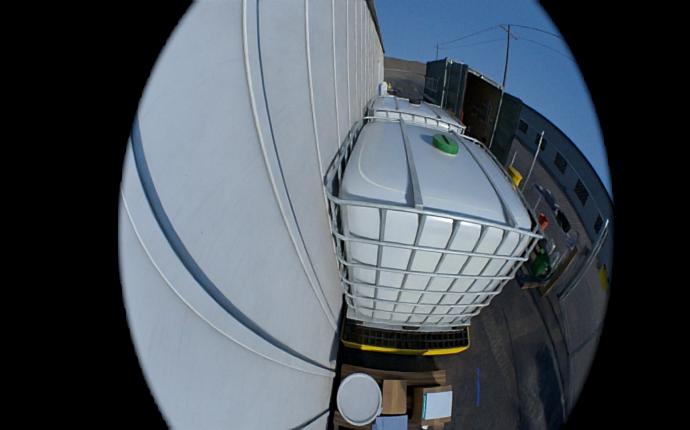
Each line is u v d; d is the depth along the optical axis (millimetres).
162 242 66
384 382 993
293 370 471
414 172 583
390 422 871
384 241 599
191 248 131
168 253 78
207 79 94
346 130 1025
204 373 112
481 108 4363
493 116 3680
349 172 627
